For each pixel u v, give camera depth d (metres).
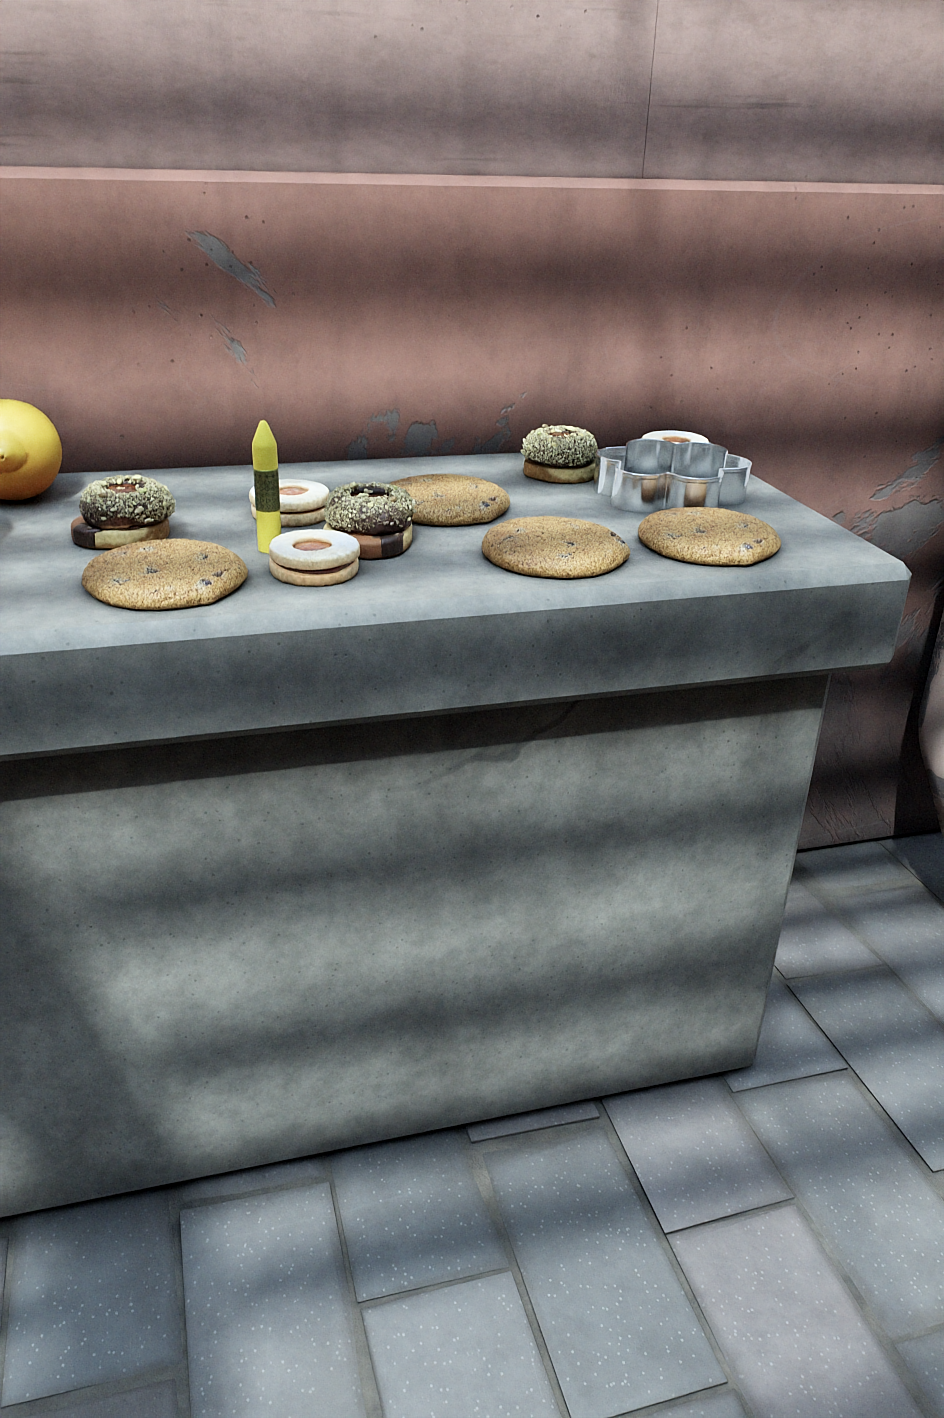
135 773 0.621
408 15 0.727
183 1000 0.701
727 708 0.713
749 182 0.830
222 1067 0.735
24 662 0.545
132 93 0.706
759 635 0.657
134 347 0.762
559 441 0.782
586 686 0.640
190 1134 0.754
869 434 0.950
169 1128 0.746
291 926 0.698
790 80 0.811
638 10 0.763
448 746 0.669
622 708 0.691
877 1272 0.736
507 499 0.731
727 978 0.828
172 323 0.762
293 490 0.710
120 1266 0.724
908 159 0.862
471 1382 0.663
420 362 0.819
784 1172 0.807
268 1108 0.762
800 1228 0.763
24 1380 0.656
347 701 0.603
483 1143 0.822
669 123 0.802
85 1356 0.670
